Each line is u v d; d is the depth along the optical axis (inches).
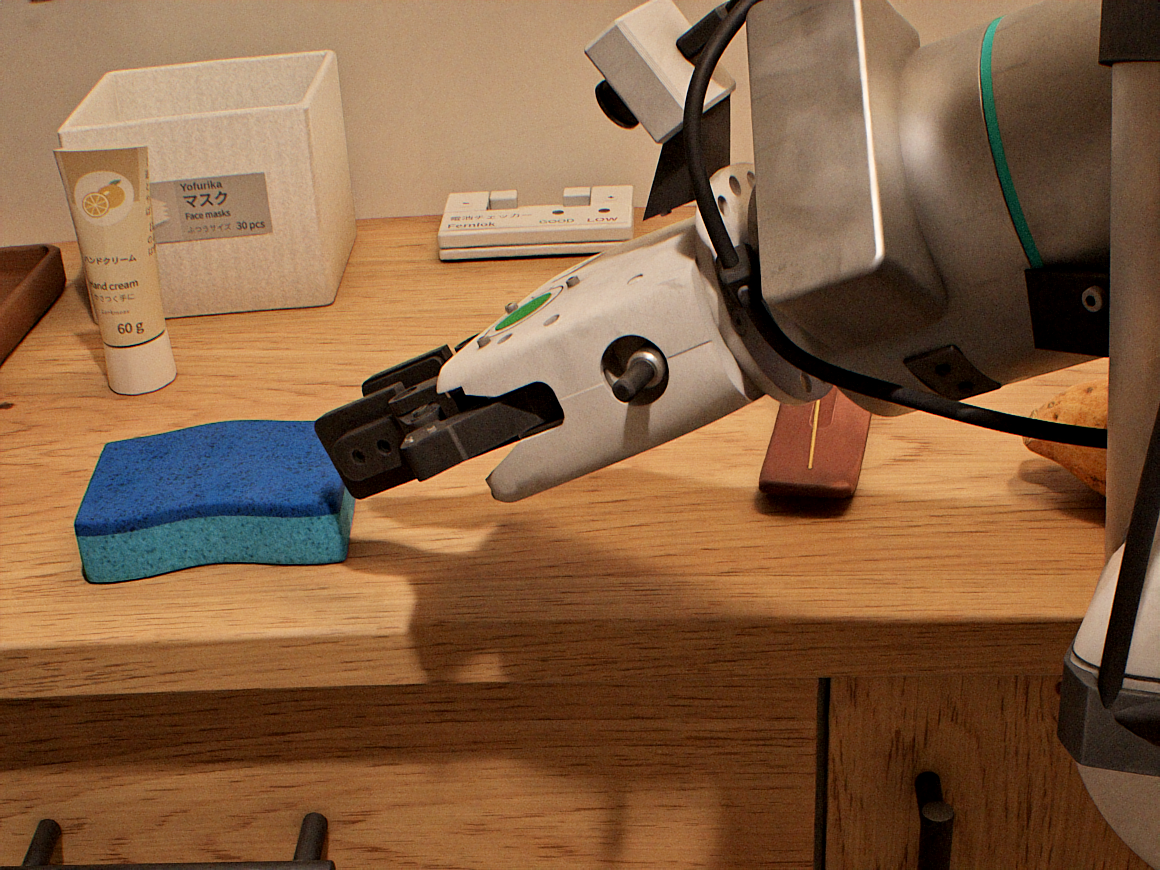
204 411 29.42
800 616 24.17
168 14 33.09
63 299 33.61
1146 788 14.96
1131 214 13.45
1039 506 26.30
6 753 26.24
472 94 34.42
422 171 35.48
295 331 31.75
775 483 25.94
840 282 17.03
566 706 25.77
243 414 29.26
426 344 31.06
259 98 33.14
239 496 24.96
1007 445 27.75
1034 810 27.03
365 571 25.30
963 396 19.58
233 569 25.48
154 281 29.09
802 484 25.88
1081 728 14.47
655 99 19.02
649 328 19.62
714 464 27.39
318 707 25.75
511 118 34.77
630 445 20.57
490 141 35.09
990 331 18.18
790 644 24.37
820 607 24.30
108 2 32.86
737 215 20.02
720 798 26.87
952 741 26.18
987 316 18.01
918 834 27.33
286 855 27.58
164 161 30.43
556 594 24.69
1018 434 18.04
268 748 26.22
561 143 35.14
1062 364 18.85
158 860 27.64
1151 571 13.96
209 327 32.10
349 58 33.85
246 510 24.92
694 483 26.95
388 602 24.66
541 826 27.22
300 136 30.31
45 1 32.76
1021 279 17.53
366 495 24.02
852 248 16.94
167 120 29.95
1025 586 24.63
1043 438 17.95
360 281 33.41
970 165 17.15
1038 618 24.11
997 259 17.46
